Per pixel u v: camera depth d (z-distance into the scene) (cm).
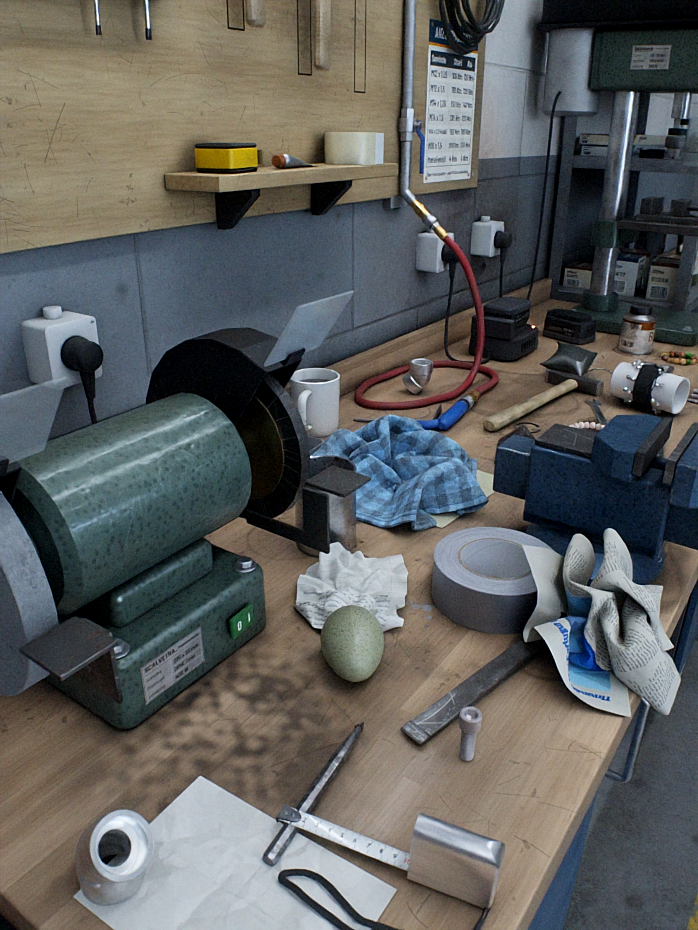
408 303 156.8
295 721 62.5
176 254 101.3
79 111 81.7
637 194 280.5
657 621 66.1
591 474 80.3
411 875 48.3
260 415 72.2
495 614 72.6
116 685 50.9
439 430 122.3
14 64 74.1
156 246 98.1
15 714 62.8
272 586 81.0
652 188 296.7
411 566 84.8
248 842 51.6
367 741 60.6
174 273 101.9
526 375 149.4
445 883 47.3
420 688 66.4
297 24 106.2
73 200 84.1
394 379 146.4
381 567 84.0
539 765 58.2
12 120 75.6
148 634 61.4
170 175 93.1
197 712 63.4
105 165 86.4
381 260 144.0
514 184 185.8
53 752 59.0
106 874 44.4
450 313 174.1
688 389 128.2
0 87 73.6
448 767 58.1
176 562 65.8
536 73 180.7
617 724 62.2
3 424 86.0
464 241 170.9
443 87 143.3
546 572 72.1
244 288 114.2
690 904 138.0
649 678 64.3
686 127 321.0
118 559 57.4
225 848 51.1
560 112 173.1
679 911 136.7
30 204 79.9
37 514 53.5
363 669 64.2
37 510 53.3
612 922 135.1
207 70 95.1
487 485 103.5
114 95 84.8
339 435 105.1
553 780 56.8
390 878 49.2
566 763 58.3
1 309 82.1
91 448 58.3
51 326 82.5
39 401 89.3
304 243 123.4
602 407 132.8
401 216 146.0
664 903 138.4
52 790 55.5
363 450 101.9
